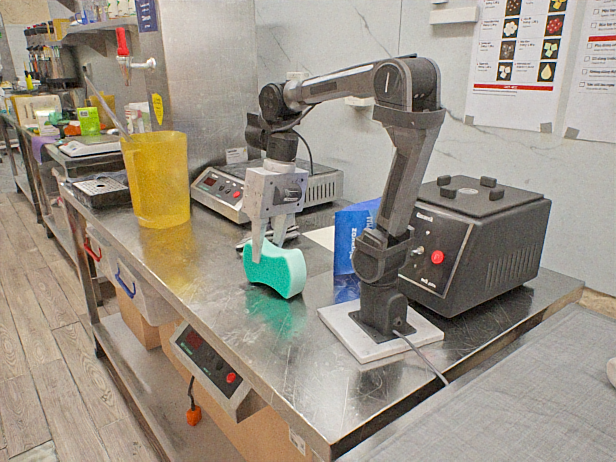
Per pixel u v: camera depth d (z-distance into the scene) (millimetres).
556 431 597
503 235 836
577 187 959
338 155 1532
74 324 2323
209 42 1457
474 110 1101
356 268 767
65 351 2114
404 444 581
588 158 930
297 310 884
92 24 2618
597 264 964
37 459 1561
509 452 568
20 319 2378
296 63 1595
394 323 760
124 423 1698
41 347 2147
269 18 1656
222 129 1571
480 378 694
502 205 845
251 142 920
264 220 896
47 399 1824
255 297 934
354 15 1333
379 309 765
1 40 8268
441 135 1193
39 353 2105
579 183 954
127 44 2788
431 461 557
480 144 1111
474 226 796
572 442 581
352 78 692
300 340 793
